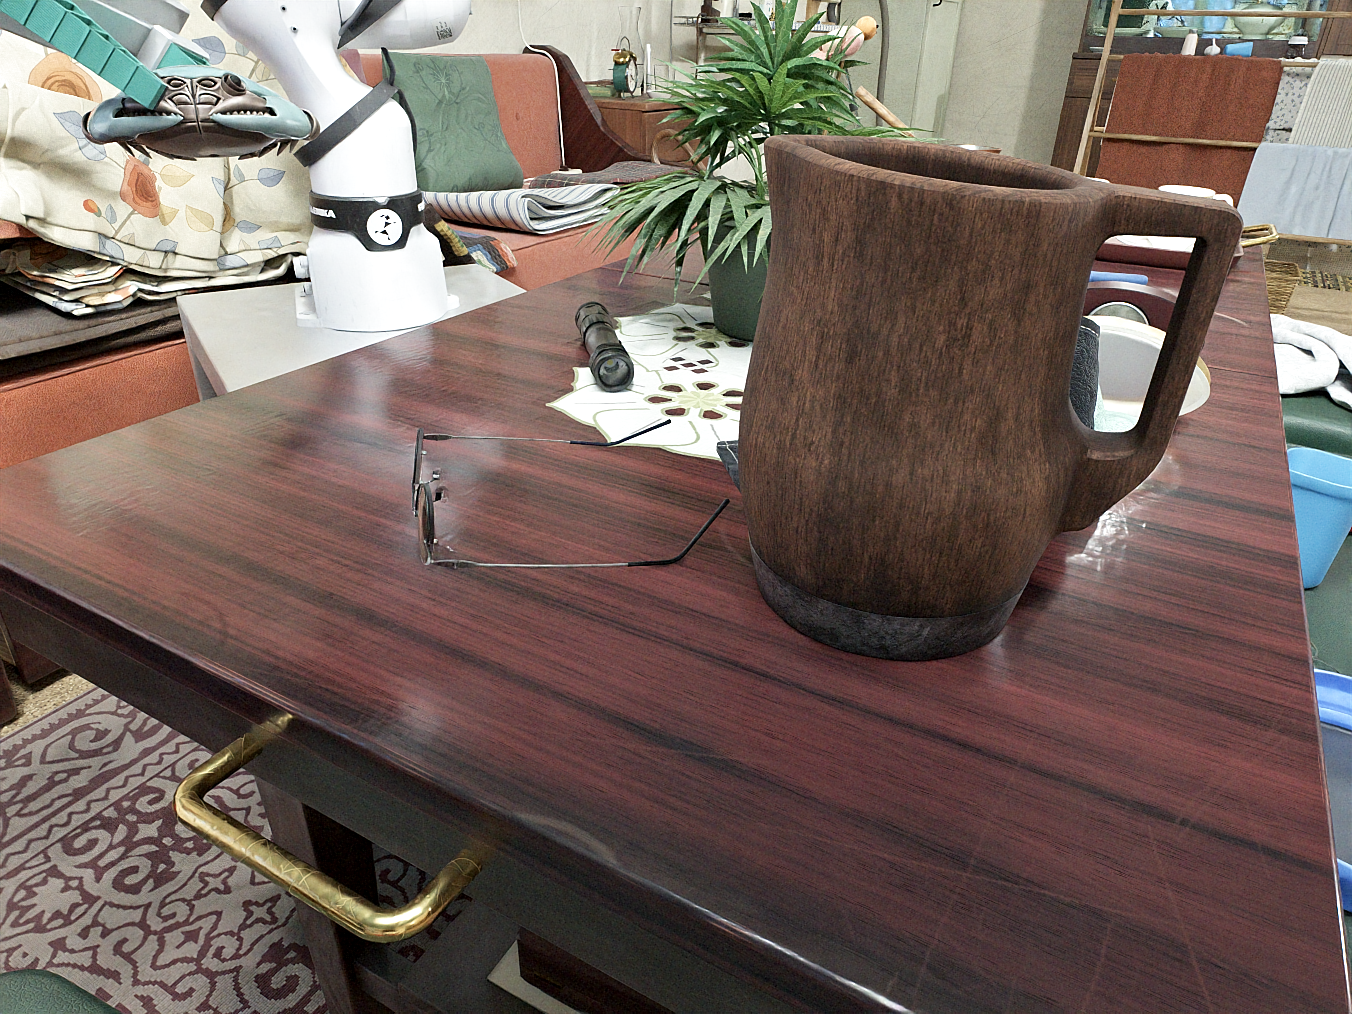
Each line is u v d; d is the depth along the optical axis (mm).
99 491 449
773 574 353
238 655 336
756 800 279
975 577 316
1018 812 277
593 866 258
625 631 355
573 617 363
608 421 545
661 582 388
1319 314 3118
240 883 939
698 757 294
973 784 287
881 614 328
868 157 346
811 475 312
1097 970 230
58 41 354
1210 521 451
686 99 609
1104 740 307
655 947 269
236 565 391
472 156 2132
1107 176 3057
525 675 330
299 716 310
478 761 290
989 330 282
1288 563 416
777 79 578
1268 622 373
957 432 293
